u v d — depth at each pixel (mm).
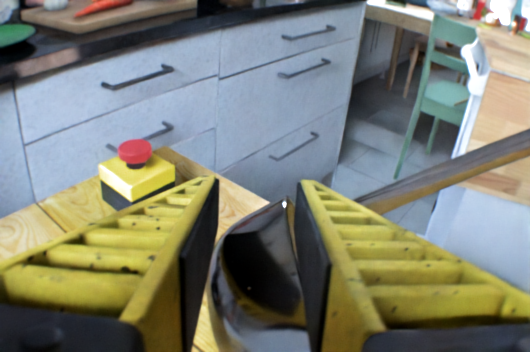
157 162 544
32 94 737
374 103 3059
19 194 794
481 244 1162
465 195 1112
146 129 1012
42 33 821
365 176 2217
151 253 68
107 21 858
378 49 3165
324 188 120
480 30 1204
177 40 974
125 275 59
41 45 750
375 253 76
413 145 2567
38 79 735
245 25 1140
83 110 847
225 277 115
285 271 108
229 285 113
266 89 1342
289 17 1282
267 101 1373
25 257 62
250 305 108
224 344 112
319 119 1713
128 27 872
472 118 1300
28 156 781
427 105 2004
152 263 64
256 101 1325
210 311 118
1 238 475
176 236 76
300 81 1484
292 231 162
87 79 824
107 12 894
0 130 710
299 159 1711
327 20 1464
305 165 1775
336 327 63
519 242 1115
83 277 58
